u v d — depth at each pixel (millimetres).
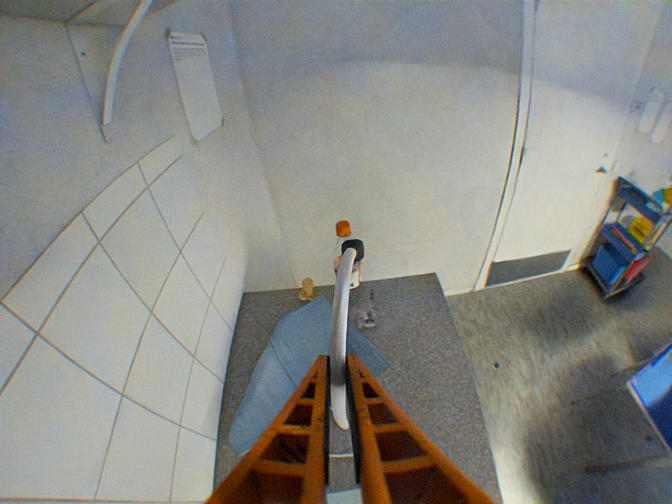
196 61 466
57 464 100
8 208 108
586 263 1540
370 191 1204
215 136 631
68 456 114
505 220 1327
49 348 138
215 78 595
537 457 785
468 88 861
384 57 795
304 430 52
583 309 1384
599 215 1314
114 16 165
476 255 1517
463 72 814
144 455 217
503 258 1535
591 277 1581
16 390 91
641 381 552
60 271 170
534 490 657
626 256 1088
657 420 410
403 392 486
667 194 742
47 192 154
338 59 800
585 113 825
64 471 103
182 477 268
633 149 911
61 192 175
